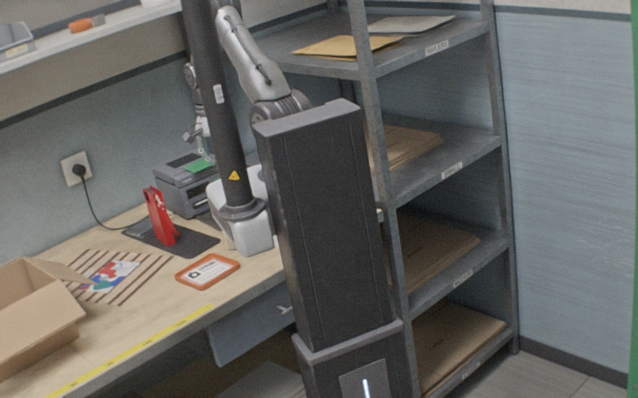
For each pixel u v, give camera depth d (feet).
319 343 4.858
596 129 7.100
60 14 6.882
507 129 7.966
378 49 6.988
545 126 7.565
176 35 7.813
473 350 8.539
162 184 7.450
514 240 8.529
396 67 6.616
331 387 4.963
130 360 5.294
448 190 9.022
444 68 8.287
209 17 4.086
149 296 6.062
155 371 8.482
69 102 7.150
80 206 7.460
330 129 4.395
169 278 6.290
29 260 5.846
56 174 7.210
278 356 8.523
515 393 8.427
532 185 8.010
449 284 7.802
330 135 4.407
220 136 4.338
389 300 4.961
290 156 4.353
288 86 4.933
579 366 8.472
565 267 8.097
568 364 8.598
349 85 9.463
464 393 8.617
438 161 7.570
